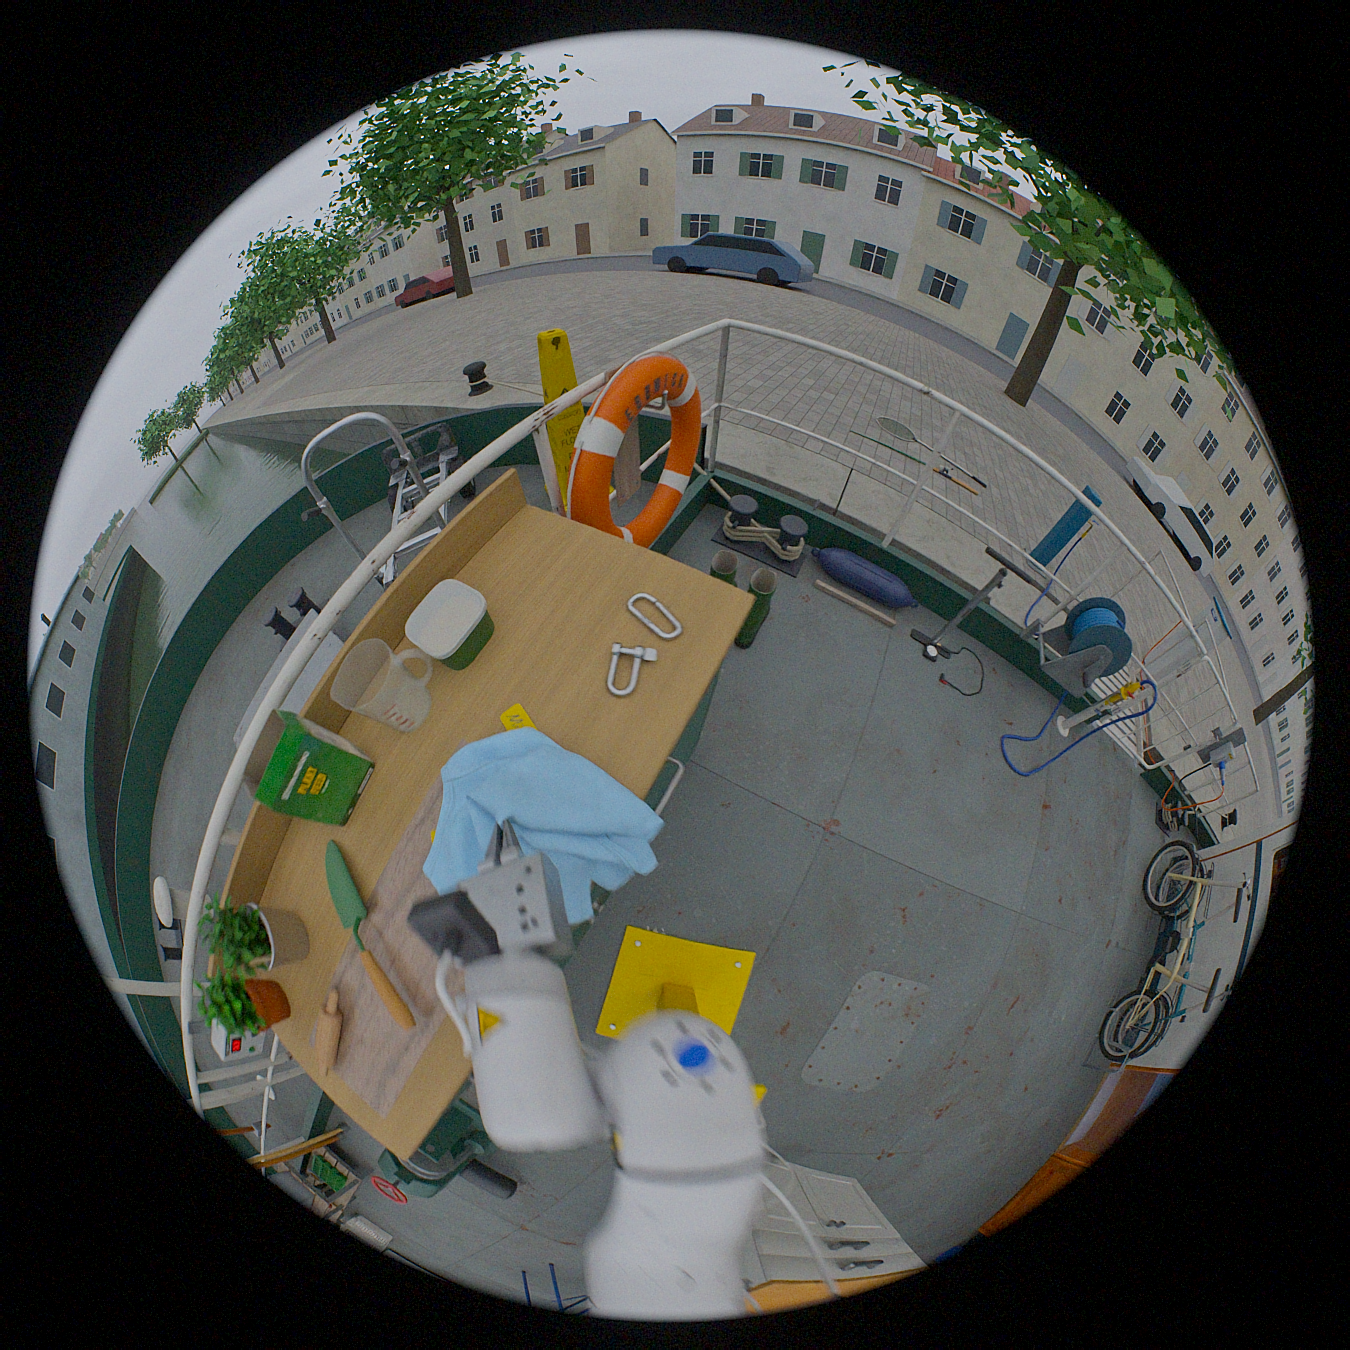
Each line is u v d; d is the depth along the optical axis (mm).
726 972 1010
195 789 1065
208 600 1313
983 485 2234
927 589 1561
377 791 455
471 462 567
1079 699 1324
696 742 1230
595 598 599
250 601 1678
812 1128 675
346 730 492
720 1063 131
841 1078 785
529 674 542
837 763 1330
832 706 1425
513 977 184
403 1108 219
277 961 244
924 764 1321
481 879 279
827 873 1160
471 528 600
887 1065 785
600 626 577
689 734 854
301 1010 261
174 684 1161
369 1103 202
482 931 185
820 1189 401
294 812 324
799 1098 760
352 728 494
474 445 1892
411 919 166
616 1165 72
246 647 1511
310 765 344
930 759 1329
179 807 975
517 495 662
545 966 205
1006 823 1191
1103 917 870
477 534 621
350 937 351
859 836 1212
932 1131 534
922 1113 614
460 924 173
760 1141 88
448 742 494
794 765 1328
